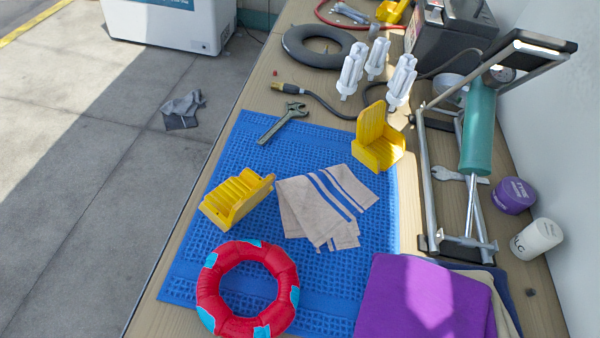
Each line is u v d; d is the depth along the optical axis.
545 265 0.528
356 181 0.600
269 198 0.557
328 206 0.553
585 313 0.434
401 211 0.572
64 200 1.503
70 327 1.158
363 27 1.008
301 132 0.672
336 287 0.467
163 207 1.542
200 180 0.570
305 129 0.680
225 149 0.619
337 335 0.424
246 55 2.483
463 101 0.798
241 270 0.469
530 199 0.569
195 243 0.489
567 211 0.511
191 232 0.500
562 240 0.508
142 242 1.414
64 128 1.802
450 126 0.732
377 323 0.419
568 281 0.477
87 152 1.707
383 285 0.447
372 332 0.413
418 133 0.693
